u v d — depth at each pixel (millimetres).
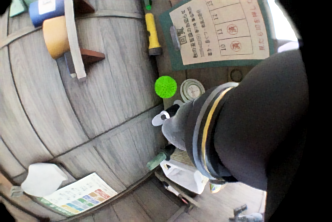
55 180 190
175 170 449
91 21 214
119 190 448
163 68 373
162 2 211
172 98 405
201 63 235
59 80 213
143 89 403
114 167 401
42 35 137
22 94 145
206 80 250
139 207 388
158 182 533
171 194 432
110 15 235
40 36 134
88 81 271
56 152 238
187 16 185
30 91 162
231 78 180
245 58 127
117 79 332
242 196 222
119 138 383
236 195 250
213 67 214
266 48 72
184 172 402
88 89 277
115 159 394
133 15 282
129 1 254
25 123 158
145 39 356
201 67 241
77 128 274
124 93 360
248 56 118
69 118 253
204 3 126
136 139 444
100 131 331
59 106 228
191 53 244
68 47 146
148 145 501
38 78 171
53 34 102
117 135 375
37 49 143
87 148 299
